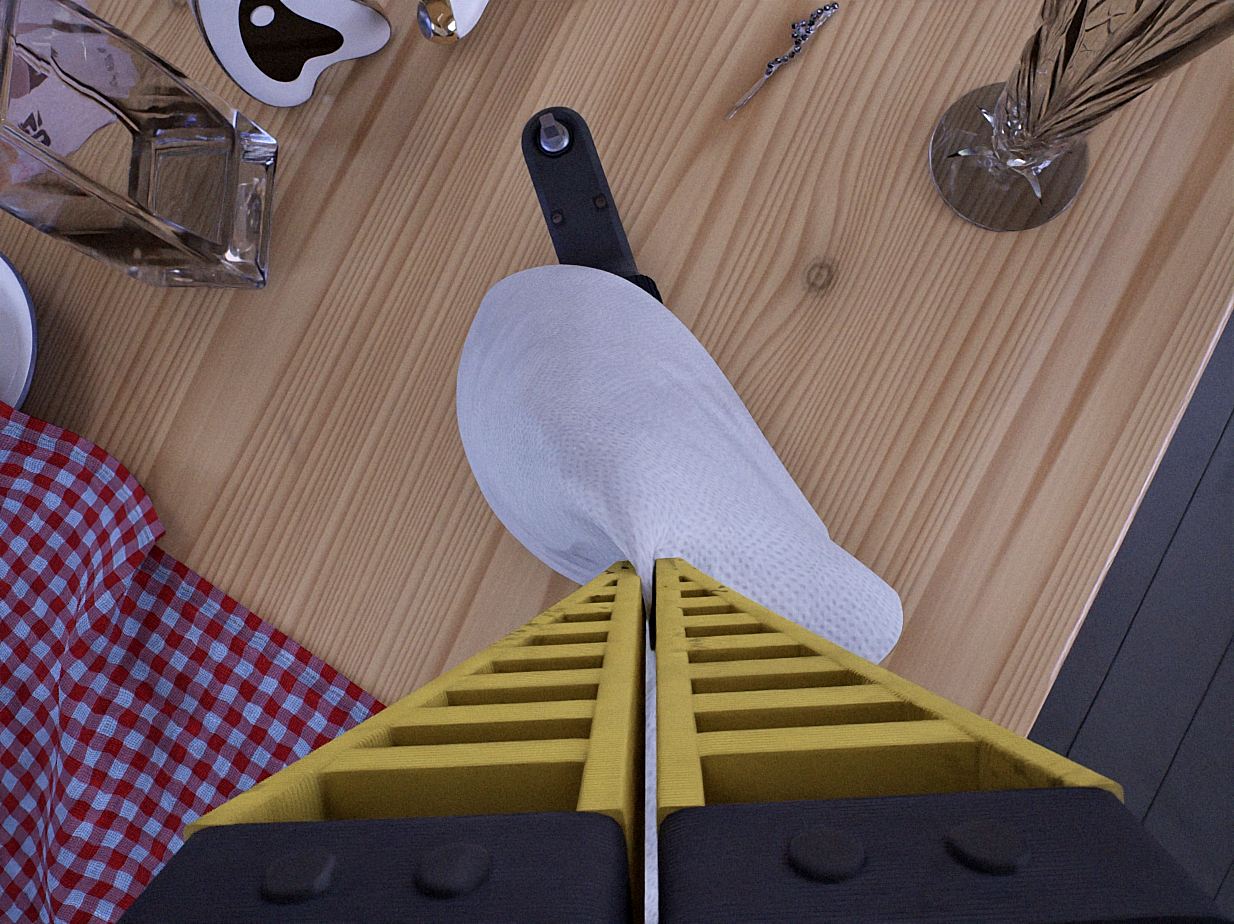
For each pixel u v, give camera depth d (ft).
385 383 1.195
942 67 1.133
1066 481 1.081
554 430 0.534
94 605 1.146
